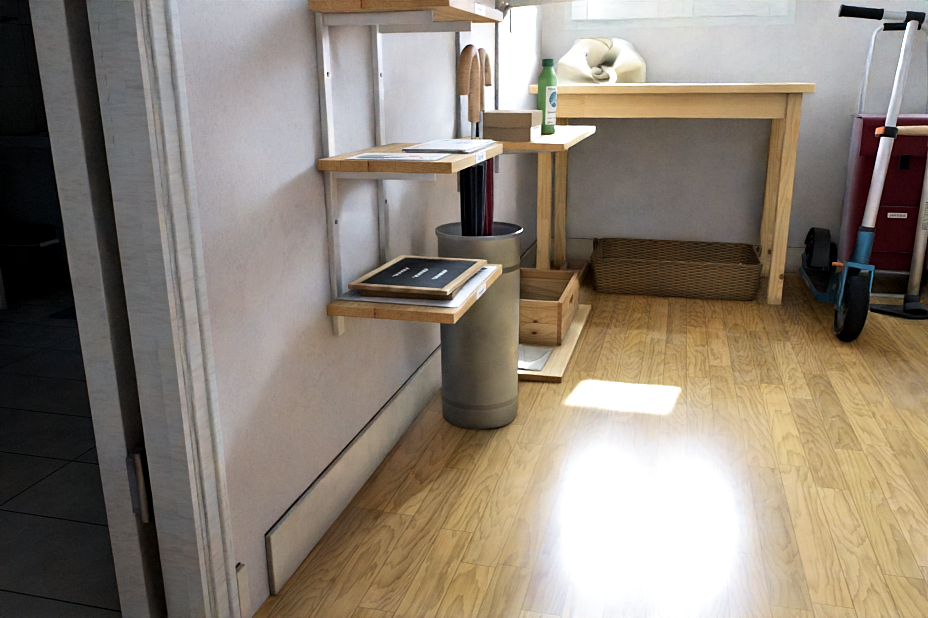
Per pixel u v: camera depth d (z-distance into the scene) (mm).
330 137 1301
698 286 2817
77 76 912
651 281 2854
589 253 3381
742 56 3037
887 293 2883
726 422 1815
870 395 1962
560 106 2764
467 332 1723
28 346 2381
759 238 3201
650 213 3283
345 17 1240
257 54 1086
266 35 1106
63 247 3210
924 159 2670
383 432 1636
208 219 997
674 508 1454
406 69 1670
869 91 2960
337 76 1341
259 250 1124
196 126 960
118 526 1066
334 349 1399
